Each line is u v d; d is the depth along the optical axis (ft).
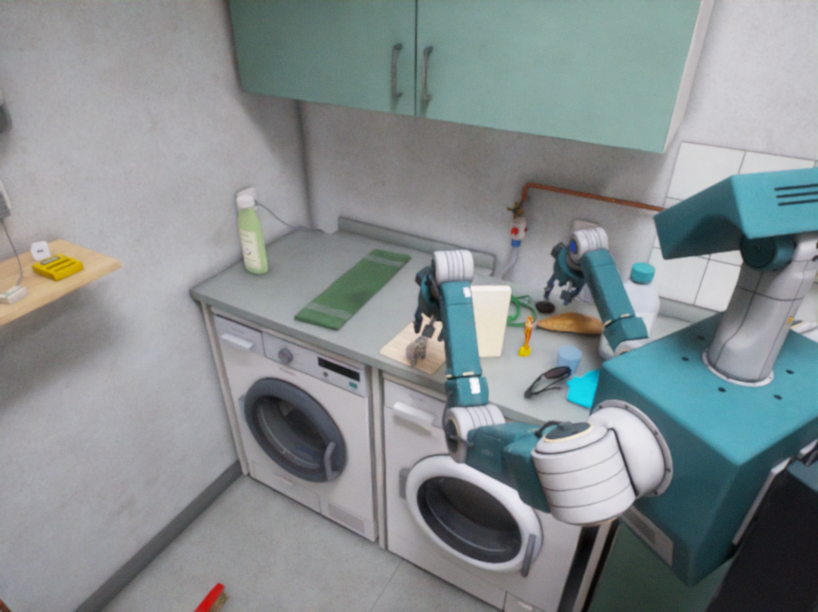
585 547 6.516
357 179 6.545
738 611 2.304
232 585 6.101
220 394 6.642
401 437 5.256
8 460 4.545
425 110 4.500
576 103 3.889
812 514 1.904
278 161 6.406
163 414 5.923
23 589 4.995
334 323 5.163
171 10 4.713
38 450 4.758
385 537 6.408
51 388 4.709
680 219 2.018
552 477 2.051
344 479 6.145
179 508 6.556
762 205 1.766
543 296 5.121
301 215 7.057
